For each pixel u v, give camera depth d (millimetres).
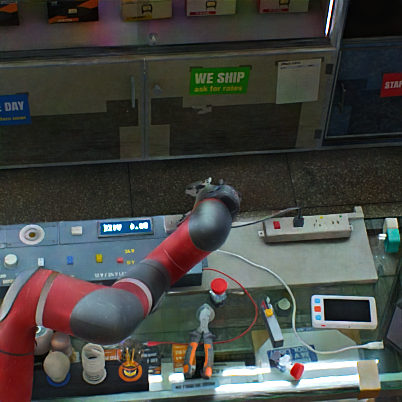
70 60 3791
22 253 2769
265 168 4297
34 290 2051
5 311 2068
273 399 2634
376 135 4288
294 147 4239
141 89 3913
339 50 3888
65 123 4011
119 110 3986
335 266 2838
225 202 2486
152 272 2266
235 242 2876
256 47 3837
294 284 2802
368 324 2732
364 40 3868
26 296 2053
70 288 2051
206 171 4280
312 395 2640
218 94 3973
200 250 2399
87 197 4187
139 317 2087
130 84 3890
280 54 3848
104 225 2821
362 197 4222
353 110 4170
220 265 2831
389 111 4195
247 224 2867
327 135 4266
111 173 4261
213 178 4260
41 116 3970
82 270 2742
